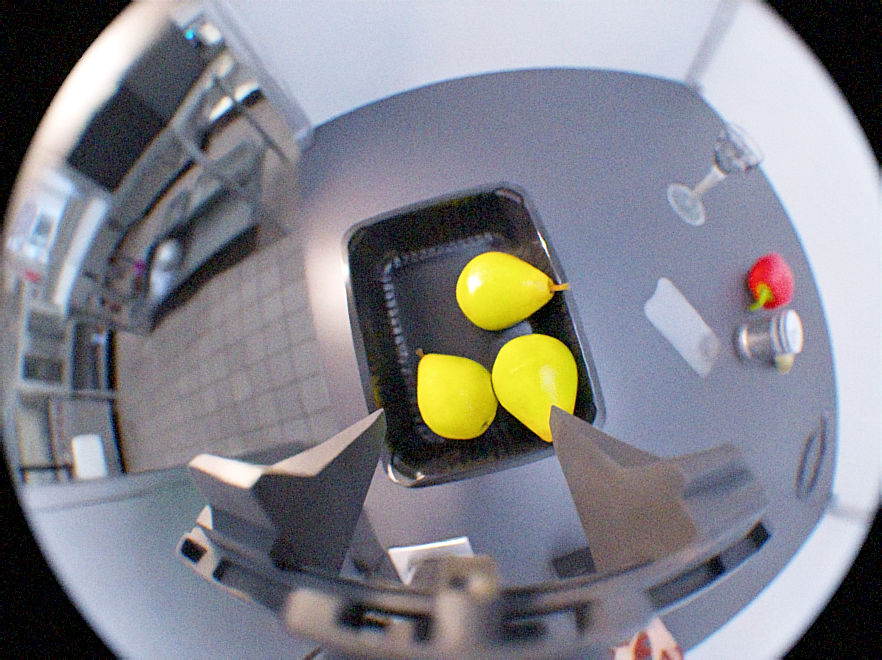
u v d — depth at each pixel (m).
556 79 0.338
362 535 0.971
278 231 1.266
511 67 0.347
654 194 0.284
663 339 0.256
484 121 0.329
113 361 1.442
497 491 0.253
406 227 0.261
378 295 0.285
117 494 0.191
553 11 0.215
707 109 0.302
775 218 0.248
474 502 0.254
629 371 0.256
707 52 0.186
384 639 0.107
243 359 1.168
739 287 0.248
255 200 0.936
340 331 0.298
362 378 0.219
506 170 0.310
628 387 0.254
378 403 0.218
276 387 1.120
